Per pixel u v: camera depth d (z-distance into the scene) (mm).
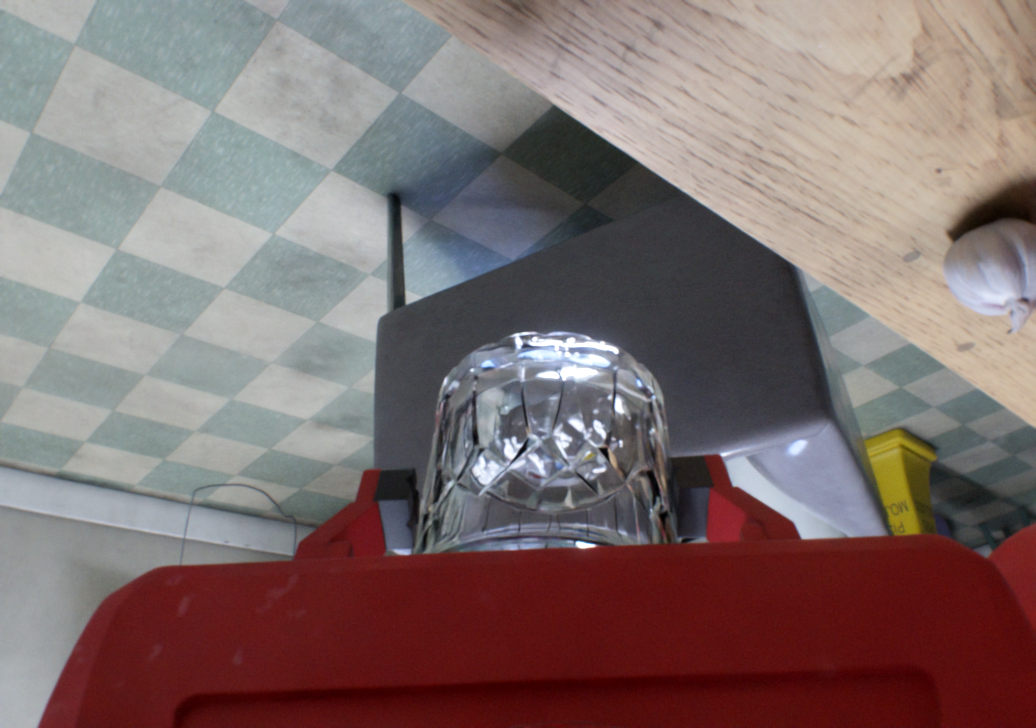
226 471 2660
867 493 1228
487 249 1798
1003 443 2961
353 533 216
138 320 1928
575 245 1311
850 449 1097
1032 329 497
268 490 2814
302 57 1349
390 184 1608
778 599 174
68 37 1279
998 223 392
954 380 2507
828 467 1120
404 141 1517
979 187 382
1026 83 328
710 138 342
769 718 152
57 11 1238
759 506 212
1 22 1244
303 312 1949
